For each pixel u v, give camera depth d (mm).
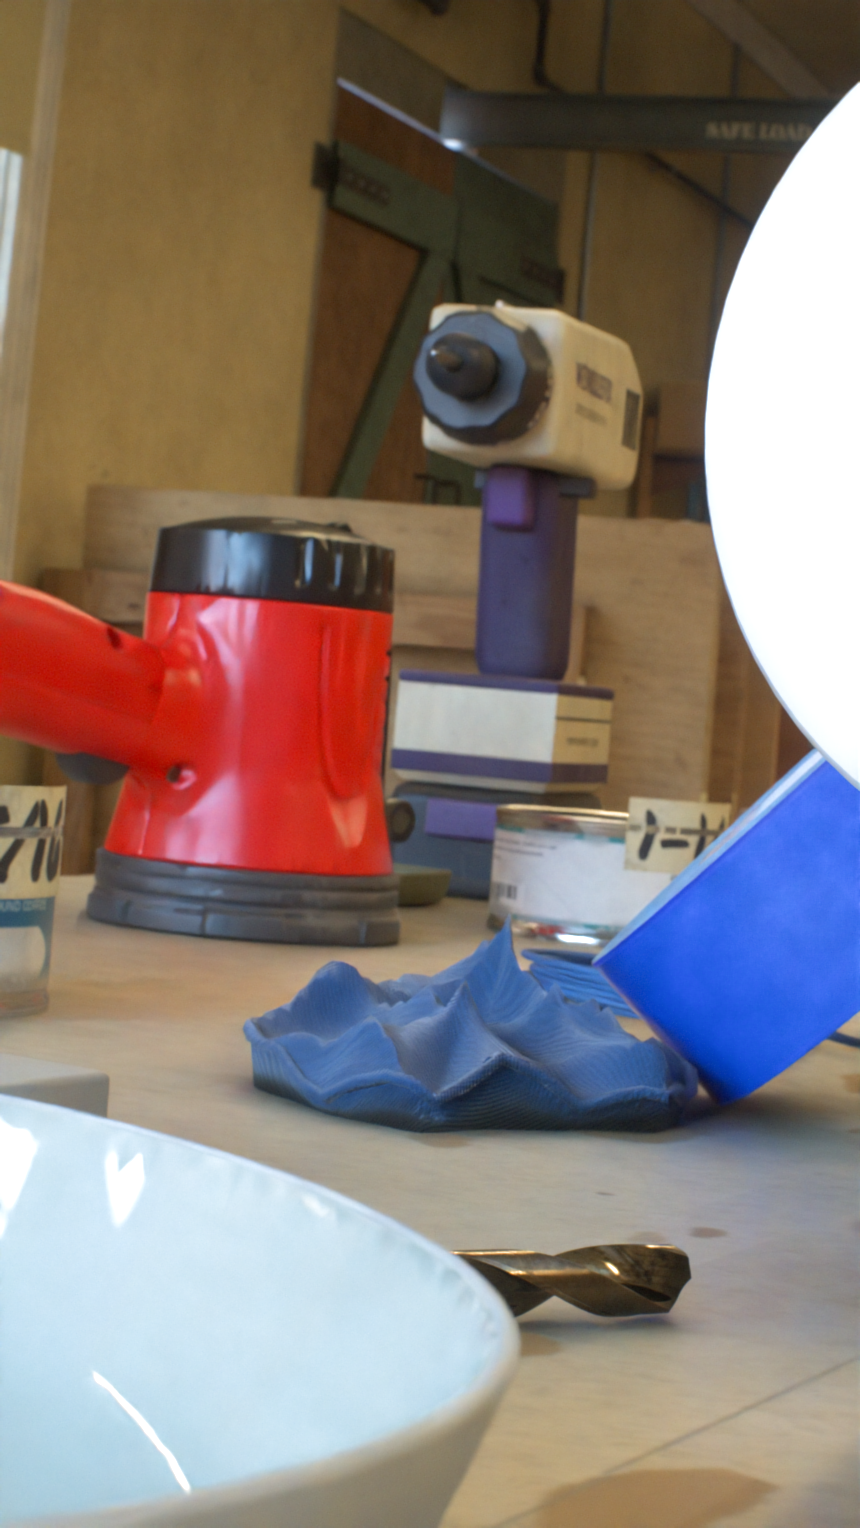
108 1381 266
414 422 7140
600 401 1294
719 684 5279
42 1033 662
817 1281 448
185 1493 151
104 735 927
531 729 1250
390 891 988
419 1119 566
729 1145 588
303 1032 592
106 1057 632
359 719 976
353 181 6579
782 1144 596
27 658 897
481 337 1198
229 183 6034
